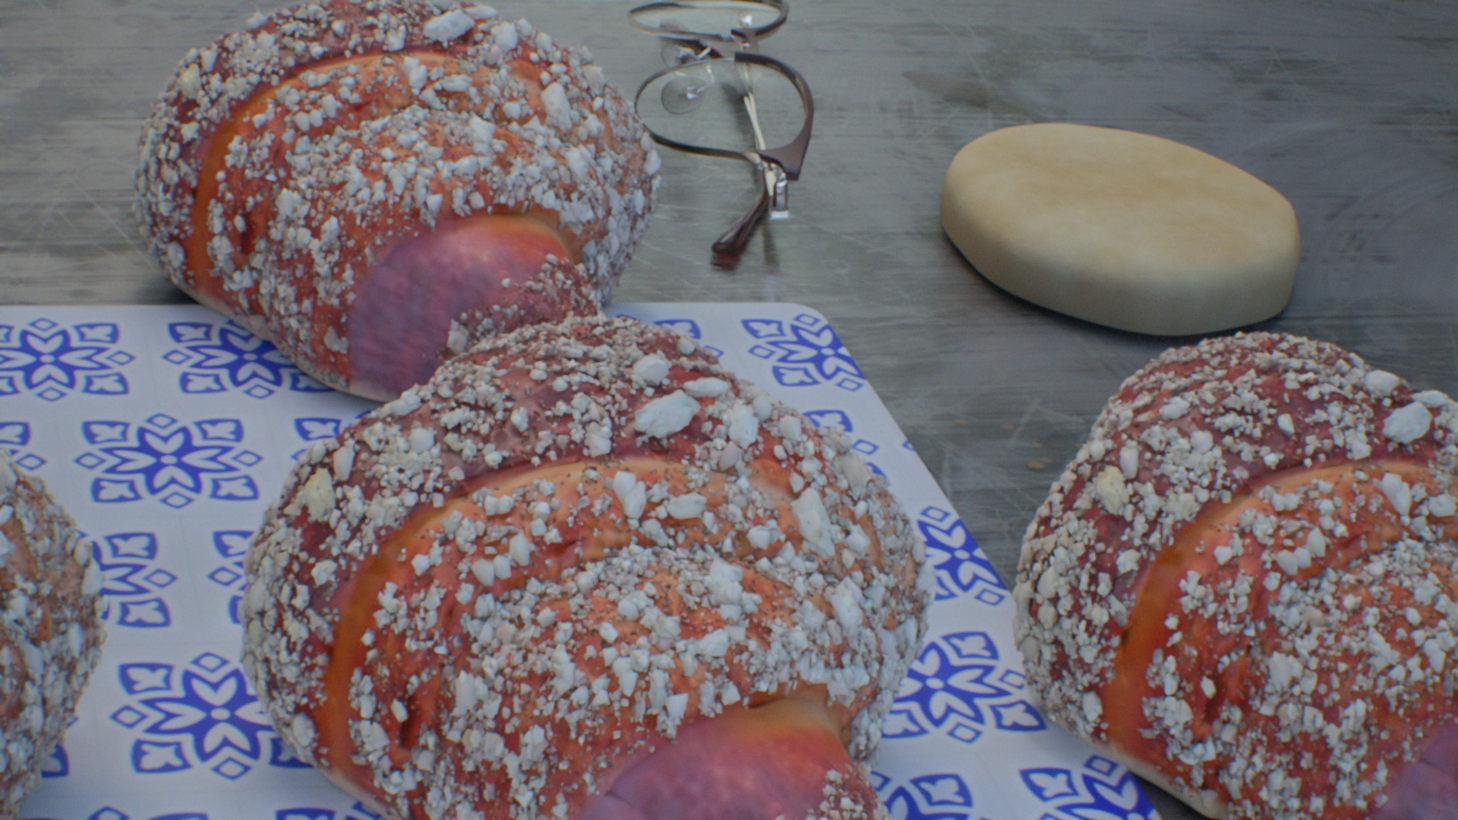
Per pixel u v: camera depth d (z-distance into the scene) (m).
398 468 0.429
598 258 0.584
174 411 0.540
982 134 0.741
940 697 0.485
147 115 0.678
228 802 0.429
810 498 0.439
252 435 0.536
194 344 0.567
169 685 0.456
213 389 0.551
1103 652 0.465
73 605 0.421
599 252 0.585
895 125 0.738
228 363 0.562
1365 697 0.438
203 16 0.745
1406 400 0.486
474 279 0.542
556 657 0.402
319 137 0.562
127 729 0.443
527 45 0.593
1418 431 0.476
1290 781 0.443
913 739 0.472
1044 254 0.638
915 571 0.459
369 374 0.548
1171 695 0.458
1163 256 0.635
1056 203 0.651
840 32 0.800
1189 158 0.690
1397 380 0.485
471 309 0.540
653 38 0.774
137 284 0.593
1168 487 0.466
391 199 0.545
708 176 0.689
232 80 0.572
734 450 0.436
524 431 0.433
